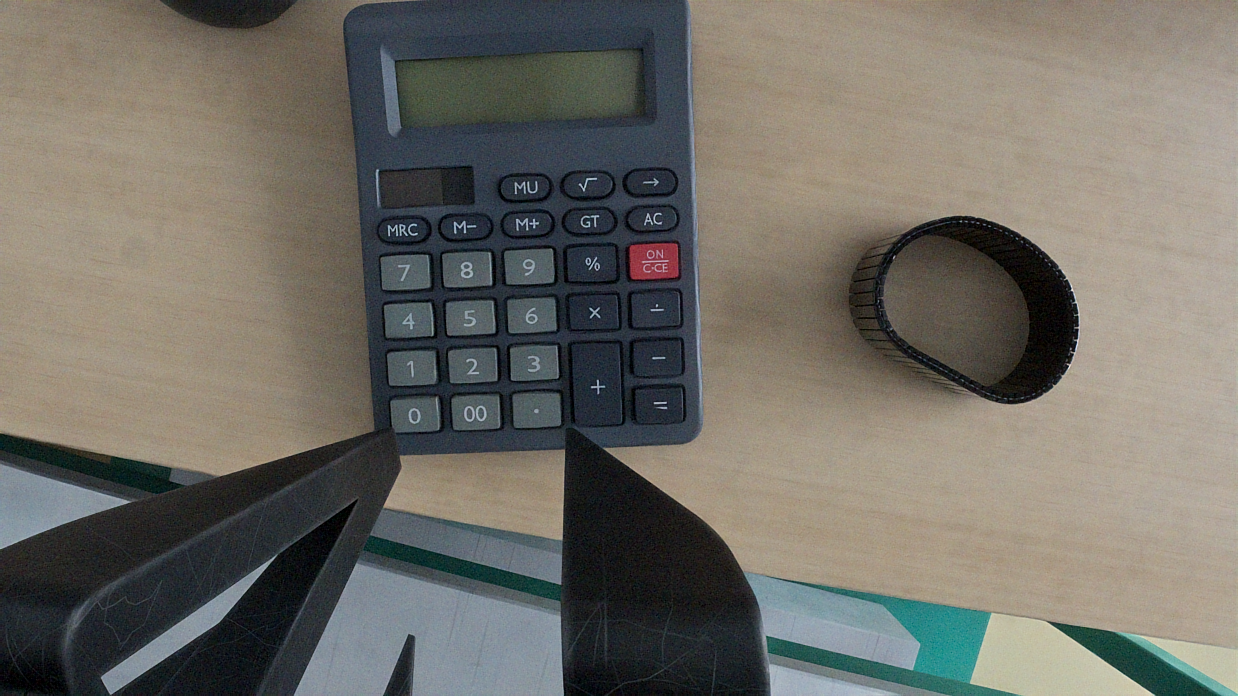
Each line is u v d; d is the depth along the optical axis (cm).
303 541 12.3
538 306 21.9
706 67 23.3
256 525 10.0
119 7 23.5
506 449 22.6
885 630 68.9
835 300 23.6
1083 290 23.4
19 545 8.2
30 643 6.9
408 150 21.7
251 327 23.9
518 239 22.0
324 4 23.4
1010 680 99.9
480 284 21.8
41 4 23.6
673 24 20.8
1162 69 23.1
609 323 21.9
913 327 23.6
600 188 21.6
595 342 22.2
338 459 12.2
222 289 23.9
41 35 23.6
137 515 9.3
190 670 10.5
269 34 23.5
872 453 23.8
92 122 23.7
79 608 7.1
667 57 21.1
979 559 23.9
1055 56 23.1
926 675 38.6
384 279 21.9
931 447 23.8
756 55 23.3
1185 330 23.4
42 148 23.8
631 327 22.2
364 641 35.1
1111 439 23.6
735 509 23.9
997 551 23.9
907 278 23.5
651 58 21.1
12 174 23.8
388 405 22.5
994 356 23.6
